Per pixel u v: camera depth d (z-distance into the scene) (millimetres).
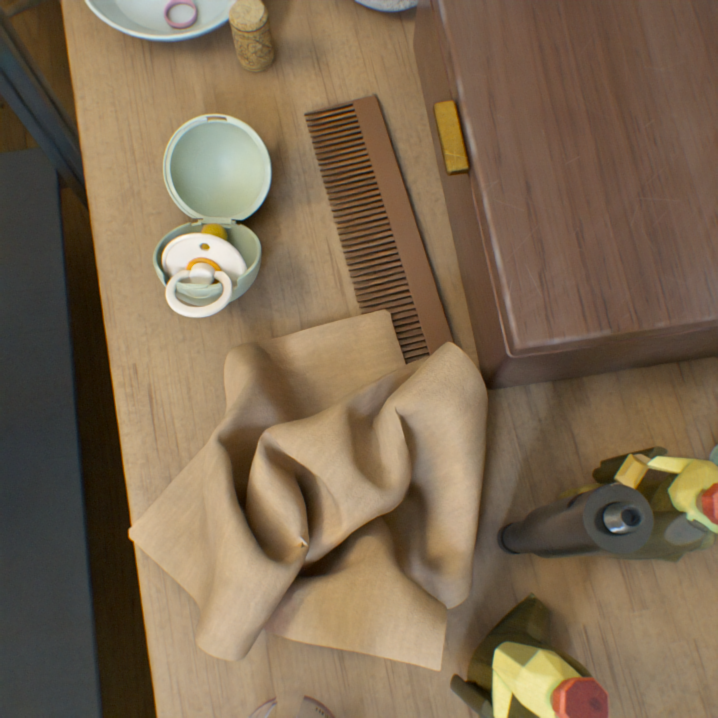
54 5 1438
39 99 936
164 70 479
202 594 373
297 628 347
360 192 456
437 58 412
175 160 437
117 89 475
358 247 445
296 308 439
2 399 1001
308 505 382
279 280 443
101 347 1263
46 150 1040
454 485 358
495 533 406
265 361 407
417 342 433
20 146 1360
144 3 486
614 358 392
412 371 392
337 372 422
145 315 437
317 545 360
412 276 439
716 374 430
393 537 401
